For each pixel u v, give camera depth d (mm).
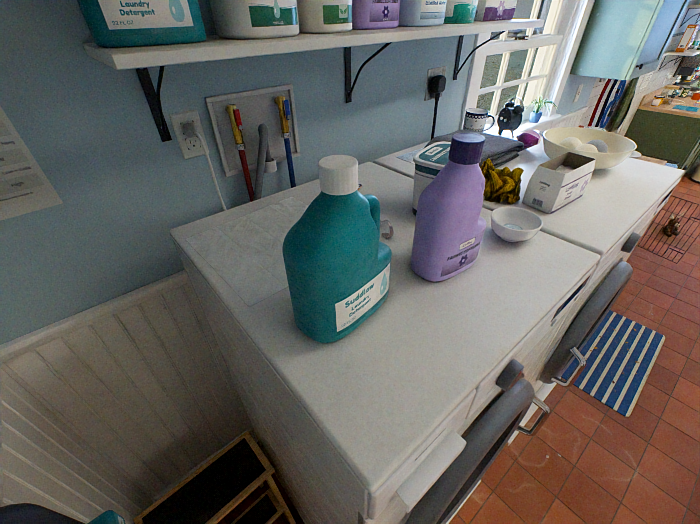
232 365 999
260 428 1165
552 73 2060
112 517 417
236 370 970
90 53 633
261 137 942
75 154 739
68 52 658
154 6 563
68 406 1004
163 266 990
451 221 567
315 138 1124
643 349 2180
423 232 605
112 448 1184
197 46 574
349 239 452
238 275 680
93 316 908
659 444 1720
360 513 472
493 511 1504
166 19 580
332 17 761
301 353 527
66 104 692
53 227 775
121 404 1123
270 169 1009
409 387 478
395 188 990
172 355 1163
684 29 3325
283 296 630
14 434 750
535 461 1665
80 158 747
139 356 1080
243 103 915
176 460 1435
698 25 3130
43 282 813
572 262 700
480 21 1143
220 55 587
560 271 677
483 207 912
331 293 472
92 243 842
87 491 936
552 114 2212
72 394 994
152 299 1017
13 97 639
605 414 1851
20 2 592
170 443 1362
